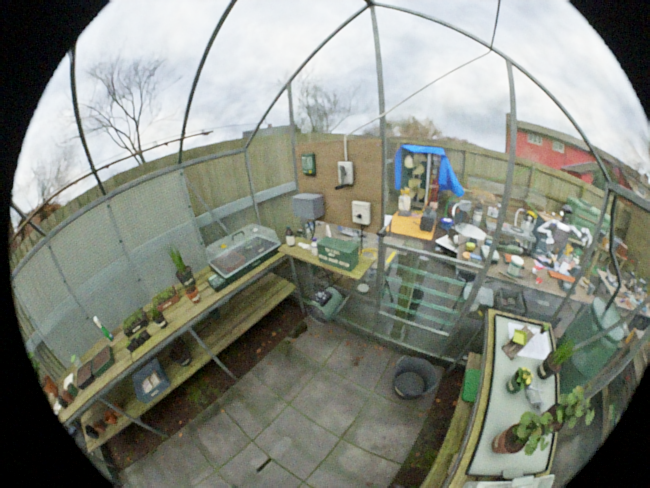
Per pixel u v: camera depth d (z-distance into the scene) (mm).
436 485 302
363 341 1606
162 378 778
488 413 365
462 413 652
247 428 854
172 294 956
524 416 195
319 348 1563
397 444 762
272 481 500
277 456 692
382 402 1080
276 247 1476
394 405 1043
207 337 1221
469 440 308
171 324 809
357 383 1245
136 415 398
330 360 1449
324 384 1250
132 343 570
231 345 1538
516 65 307
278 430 882
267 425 908
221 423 836
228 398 1051
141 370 699
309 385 1242
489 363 561
